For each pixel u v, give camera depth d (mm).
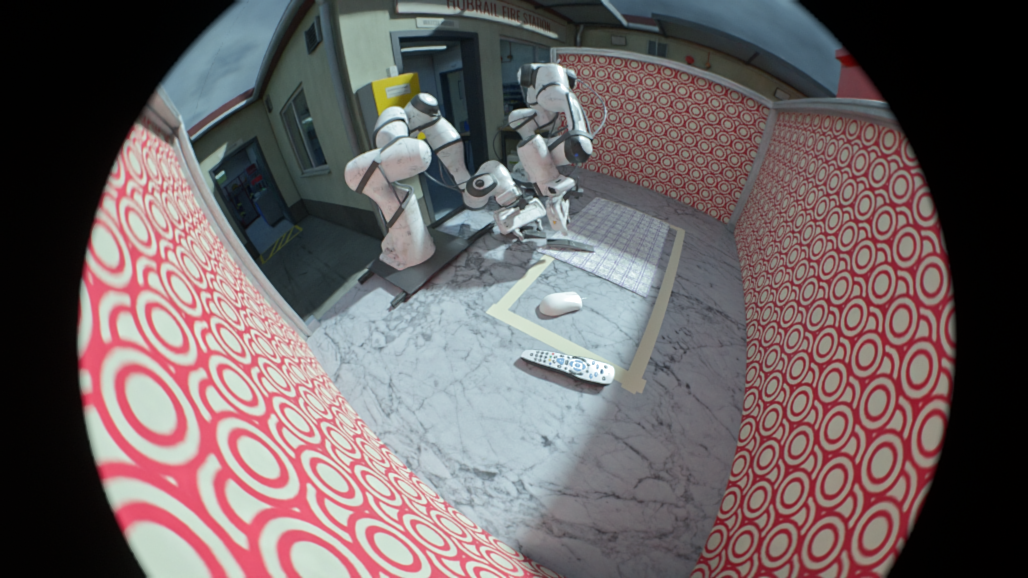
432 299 702
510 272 754
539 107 762
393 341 623
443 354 596
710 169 870
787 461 226
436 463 450
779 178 459
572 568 324
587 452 455
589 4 955
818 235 263
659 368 551
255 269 397
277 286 2240
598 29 1740
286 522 74
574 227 894
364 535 129
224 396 98
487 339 616
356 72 840
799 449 210
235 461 71
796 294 356
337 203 2444
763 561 141
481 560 228
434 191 3183
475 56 1438
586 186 1160
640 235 873
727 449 416
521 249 821
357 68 818
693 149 852
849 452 95
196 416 56
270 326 357
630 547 335
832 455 127
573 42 2113
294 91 1052
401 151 477
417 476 433
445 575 148
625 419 488
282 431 154
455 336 625
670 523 350
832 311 212
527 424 495
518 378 555
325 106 1140
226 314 175
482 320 651
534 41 1706
